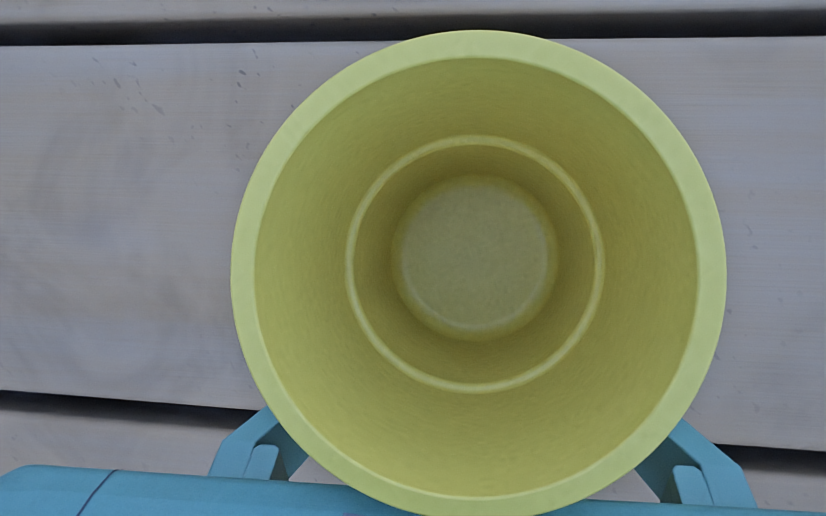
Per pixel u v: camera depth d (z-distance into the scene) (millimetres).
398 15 200
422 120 121
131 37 230
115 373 220
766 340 188
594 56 190
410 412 125
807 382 188
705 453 117
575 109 98
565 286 171
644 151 91
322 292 129
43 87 217
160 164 212
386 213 169
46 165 218
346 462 96
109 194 216
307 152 99
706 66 186
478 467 104
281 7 203
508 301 194
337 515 101
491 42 88
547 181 152
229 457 122
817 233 184
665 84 188
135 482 110
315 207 117
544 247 191
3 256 223
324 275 131
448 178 190
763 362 189
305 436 96
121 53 212
